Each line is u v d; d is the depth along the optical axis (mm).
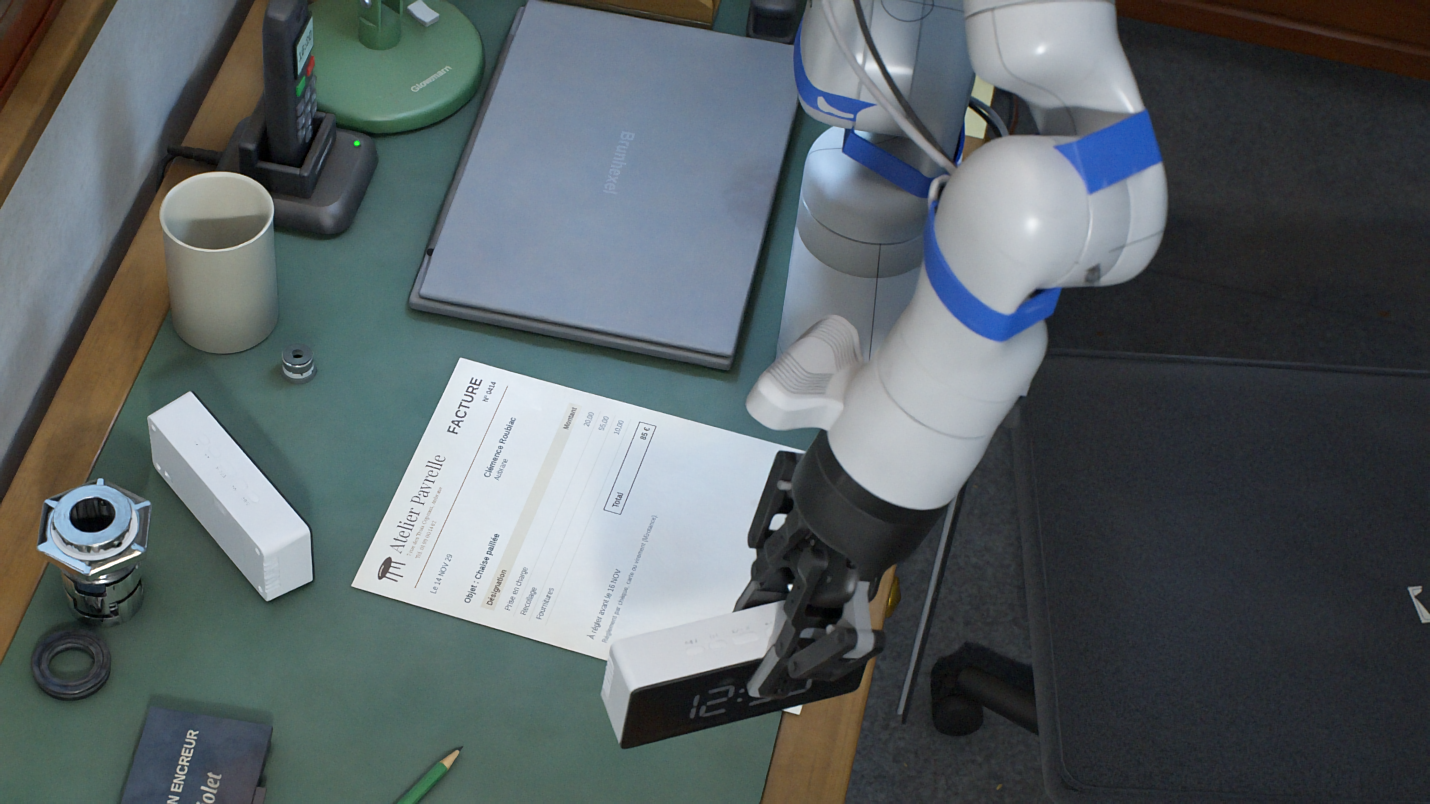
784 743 1588
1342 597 2041
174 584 1662
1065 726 1970
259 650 1630
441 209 1876
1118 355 2212
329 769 1575
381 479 1717
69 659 1624
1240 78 3118
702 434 1743
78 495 1599
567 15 1979
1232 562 2061
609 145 1888
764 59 1949
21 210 1735
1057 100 1187
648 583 1664
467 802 1561
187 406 1681
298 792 1564
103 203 1901
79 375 1773
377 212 1874
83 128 1820
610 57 1948
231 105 1944
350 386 1769
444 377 1774
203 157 1889
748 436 1742
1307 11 2991
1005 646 2578
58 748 1582
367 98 1917
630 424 1748
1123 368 2196
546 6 1985
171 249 1725
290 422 1748
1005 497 2698
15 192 1716
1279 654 1989
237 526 1628
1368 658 1989
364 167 1876
